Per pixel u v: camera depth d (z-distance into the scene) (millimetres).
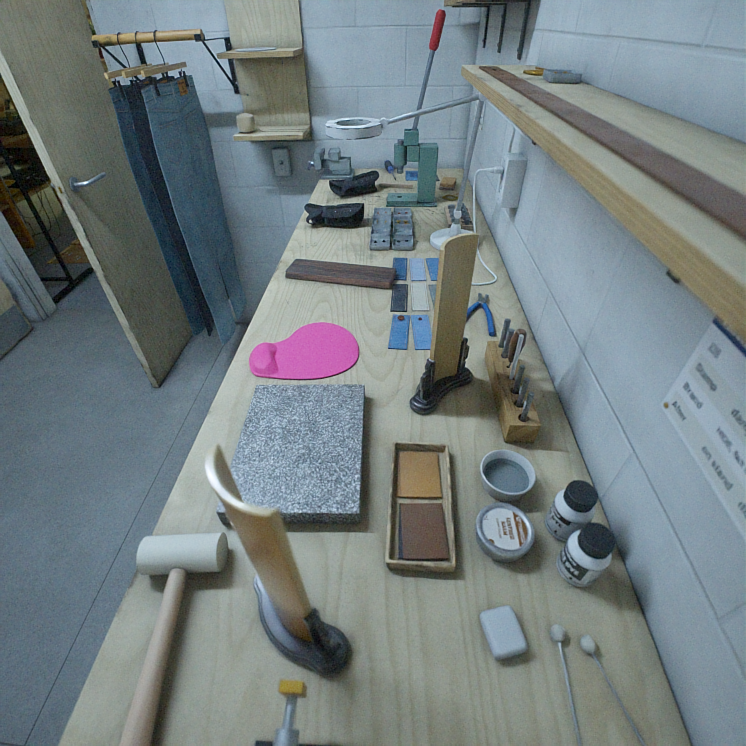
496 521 550
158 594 510
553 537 559
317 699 428
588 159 303
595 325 631
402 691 432
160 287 2098
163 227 1709
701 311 407
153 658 430
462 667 448
